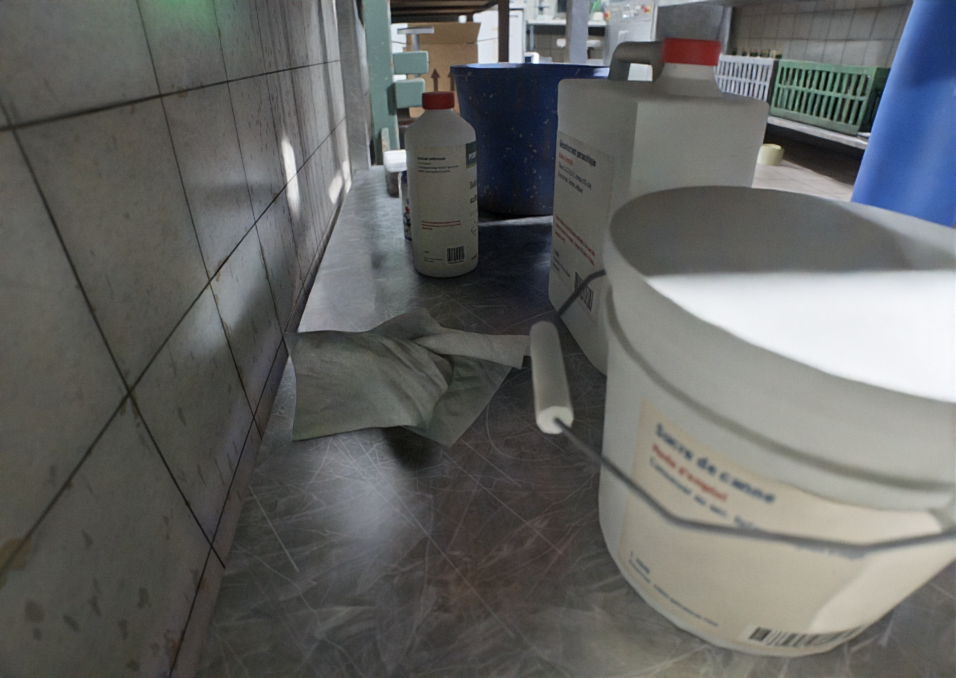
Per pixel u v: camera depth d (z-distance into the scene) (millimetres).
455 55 1900
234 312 447
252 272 506
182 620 284
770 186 1817
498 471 353
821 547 137
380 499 331
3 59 182
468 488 339
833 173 2076
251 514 316
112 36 257
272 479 344
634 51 406
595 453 191
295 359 439
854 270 189
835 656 225
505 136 762
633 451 229
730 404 165
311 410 408
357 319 546
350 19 997
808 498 157
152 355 294
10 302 181
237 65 473
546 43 5263
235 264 457
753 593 198
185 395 334
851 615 192
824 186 1856
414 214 606
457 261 625
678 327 167
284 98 665
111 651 215
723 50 3340
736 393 162
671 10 3235
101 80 247
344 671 229
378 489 338
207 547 335
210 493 354
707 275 184
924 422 121
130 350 269
